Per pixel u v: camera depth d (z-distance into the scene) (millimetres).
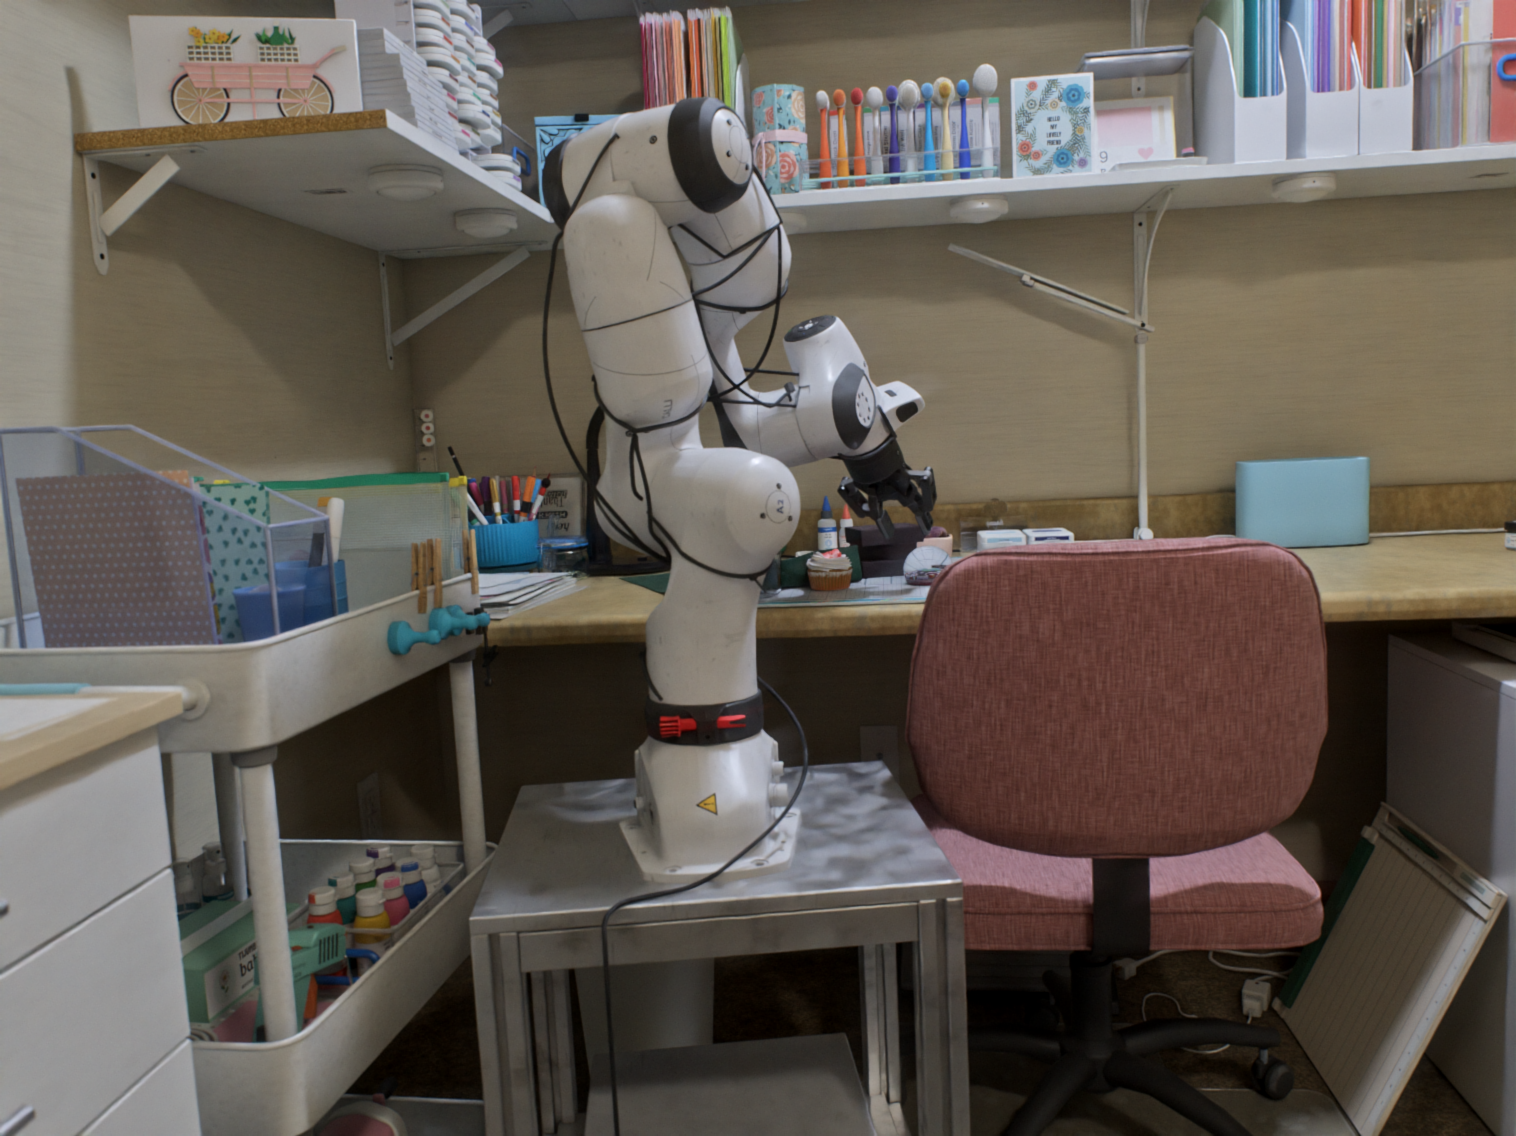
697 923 1055
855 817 1251
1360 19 1784
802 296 2159
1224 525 2113
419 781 2215
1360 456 1999
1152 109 1945
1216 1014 1913
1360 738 2154
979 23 2074
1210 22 1910
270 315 1733
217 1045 972
